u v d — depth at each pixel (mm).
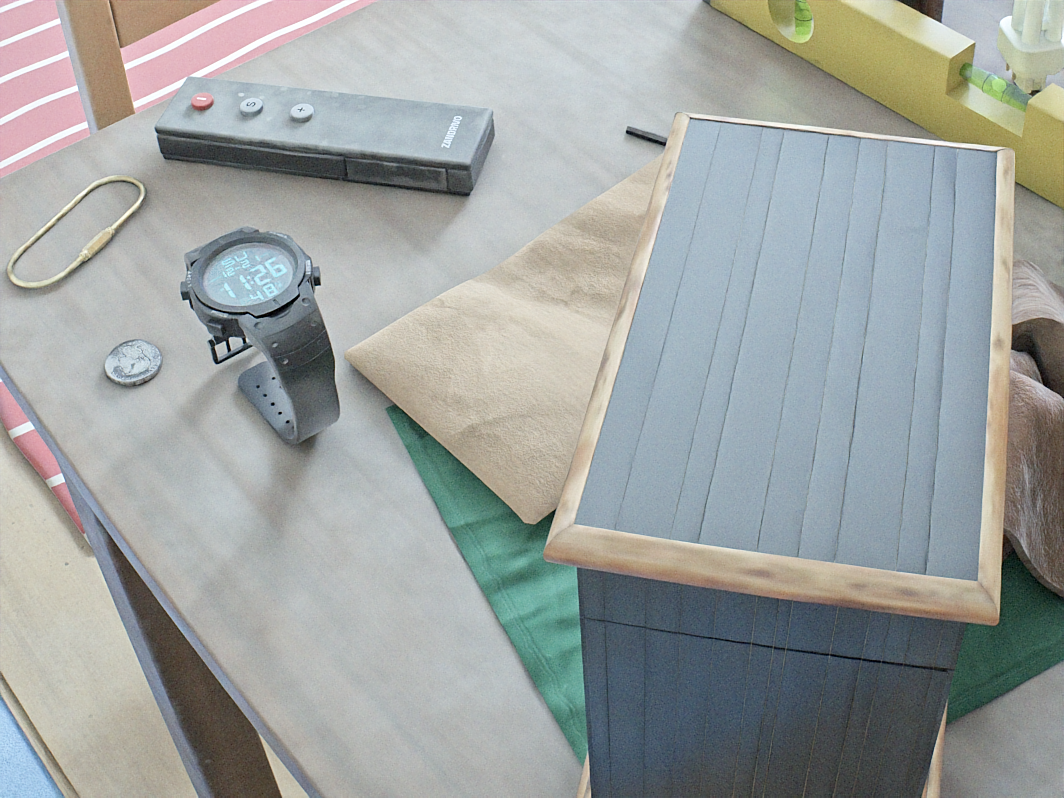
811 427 361
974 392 368
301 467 629
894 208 424
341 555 592
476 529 600
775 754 380
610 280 708
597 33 878
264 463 631
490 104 828
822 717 365
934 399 367
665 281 404
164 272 727
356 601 574
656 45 867
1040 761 505
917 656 343
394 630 563
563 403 635
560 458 613
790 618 346
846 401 368
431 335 673
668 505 344
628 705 380
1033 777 500
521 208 759
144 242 745
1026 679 533
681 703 374
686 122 457
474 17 895
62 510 1527
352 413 653
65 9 1056
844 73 829
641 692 375
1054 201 745
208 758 980
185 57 2174
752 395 370
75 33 1067
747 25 877
